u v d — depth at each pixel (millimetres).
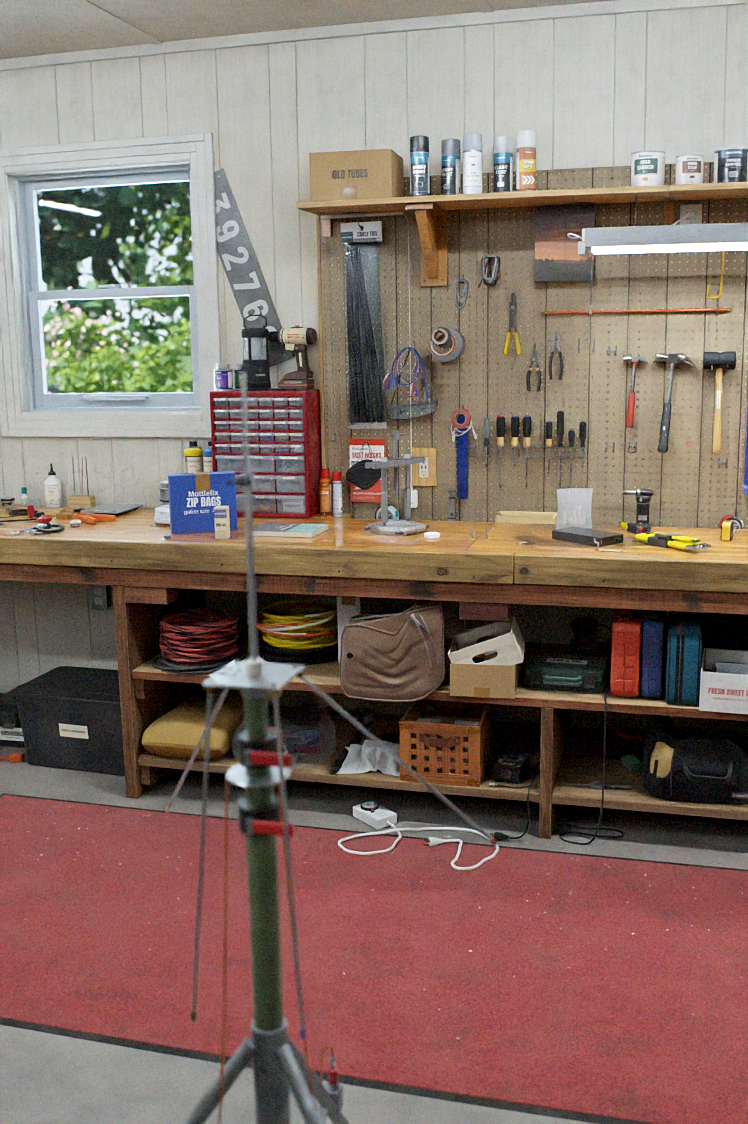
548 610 4068
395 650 3503
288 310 4106
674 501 3849
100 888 3219
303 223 4027
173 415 4299
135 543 3646
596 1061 2403
